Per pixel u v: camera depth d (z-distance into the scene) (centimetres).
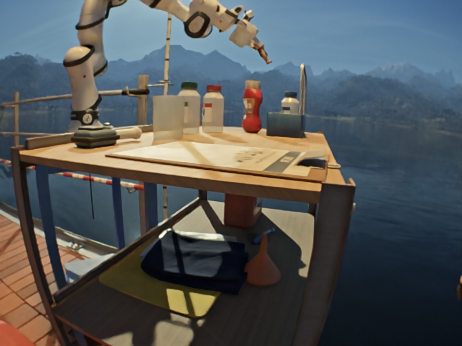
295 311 57.8
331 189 26.2
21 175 42.3
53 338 90.4
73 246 180.7
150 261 70.6
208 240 87.5
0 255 145.1
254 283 68.7
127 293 61.1
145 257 72.5
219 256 76.8
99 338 44.4
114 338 45.4
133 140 64.2
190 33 100.3
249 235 100.4
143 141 62.7
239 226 106.4
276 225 110.1
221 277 67.2
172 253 76.8
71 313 49.8
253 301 62.2
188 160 38.1
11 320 89.2
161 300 60.0
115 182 135.1
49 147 49.7
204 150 48.1
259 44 101.8
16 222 203.5
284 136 87.7
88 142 48.1
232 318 55.8
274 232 103.3
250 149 51.7
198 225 107.7
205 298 62.2
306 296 28.8
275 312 57.8
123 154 41.0
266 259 71.4
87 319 49.3
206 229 104.3
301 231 104.3
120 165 35.4
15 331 30.9
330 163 43.3
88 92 96.5
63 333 53.2
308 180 30.4
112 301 57.5
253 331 51.5
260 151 49.6
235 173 33.6
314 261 27.9
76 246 179.6
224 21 97.6
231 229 105.2
